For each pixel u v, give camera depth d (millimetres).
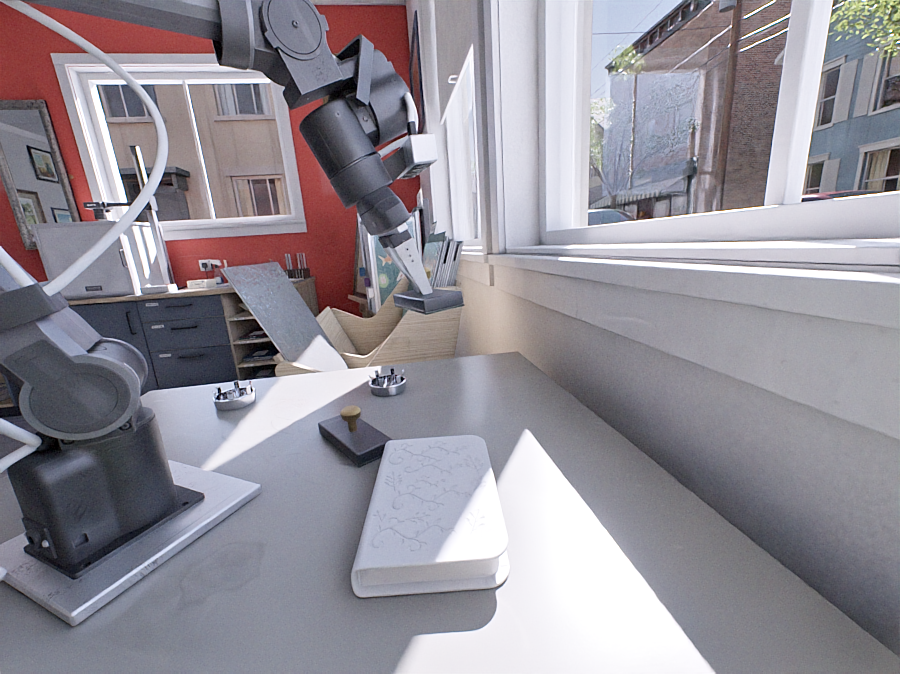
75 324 299
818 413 281
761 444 328
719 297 318
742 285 296
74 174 2755
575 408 507
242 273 892
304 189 2977
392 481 335
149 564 287
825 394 262
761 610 229
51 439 287
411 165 377
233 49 311
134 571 279
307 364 967
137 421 316
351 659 217
